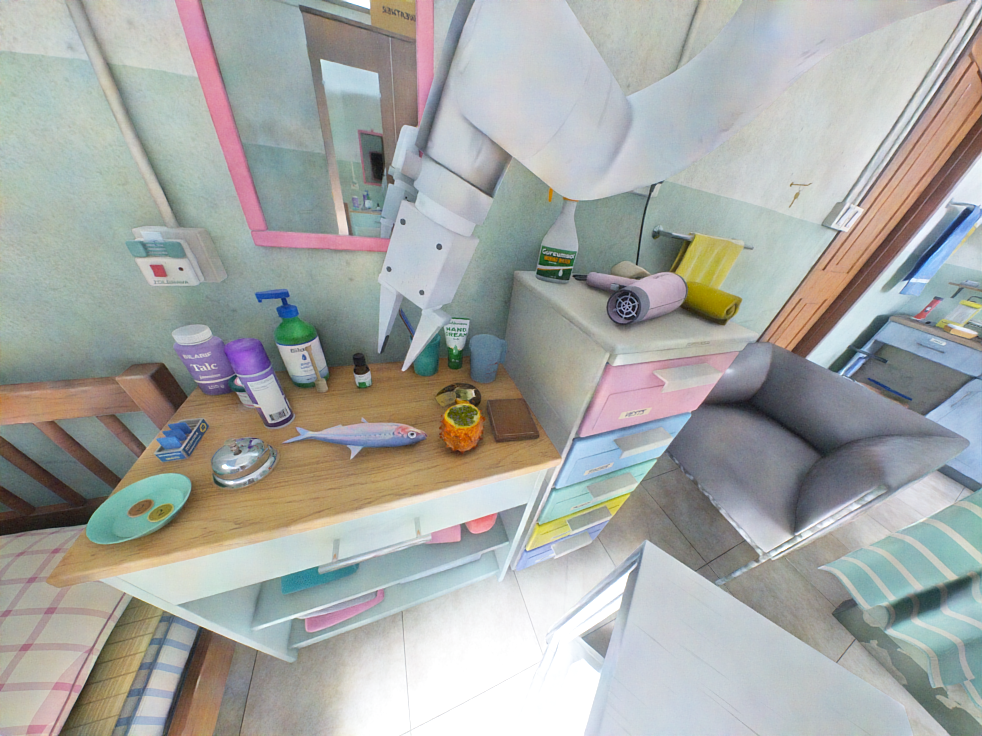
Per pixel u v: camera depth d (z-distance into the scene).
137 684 0.400
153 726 0.402
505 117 0.154
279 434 0.455
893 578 0.764
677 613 0.358
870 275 1.500
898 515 1.372
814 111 0.704
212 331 0.519
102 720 0.357
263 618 0.552
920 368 1.965
